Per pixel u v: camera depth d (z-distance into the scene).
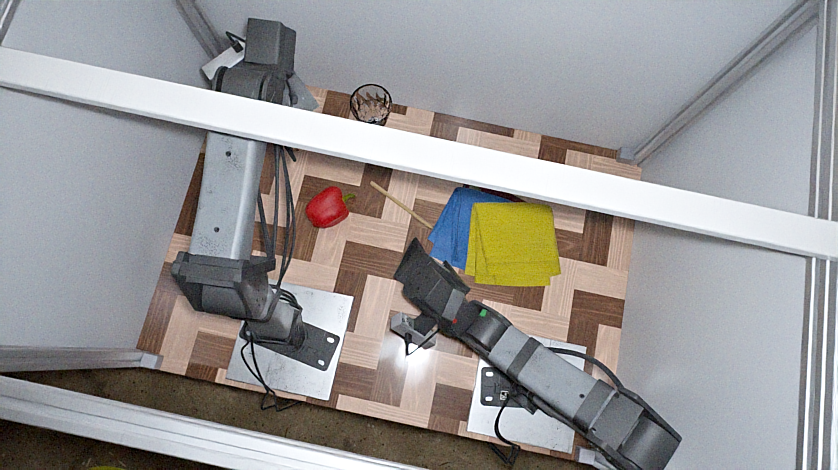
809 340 0.519
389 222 1.111
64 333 0.818
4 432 1.743
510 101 1.055
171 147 1.012
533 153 1.156
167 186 1.028
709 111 0.890
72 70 0.518
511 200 1.117
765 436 0.594
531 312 1.079
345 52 1.007
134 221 0.942
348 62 1.040
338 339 1.030
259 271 0.642
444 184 1.133
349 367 1.044
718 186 0.813
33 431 1.746
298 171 1.129
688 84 0.879
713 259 0.783
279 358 1.028
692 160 0.920
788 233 0.505
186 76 1.012
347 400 1.030
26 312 0.729
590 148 1.163
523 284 1.084
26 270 0.713
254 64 0.675
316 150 0.518
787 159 0.660
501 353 0.730
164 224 1.047
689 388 0.774
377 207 1.117
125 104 0.512
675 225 0.511
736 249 0.729
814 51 0.652
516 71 0.948
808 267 0.542
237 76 0.607
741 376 0.660
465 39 0.888
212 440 0.463
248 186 0.611
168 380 1.795
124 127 0.857
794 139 0.655
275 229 0.684
